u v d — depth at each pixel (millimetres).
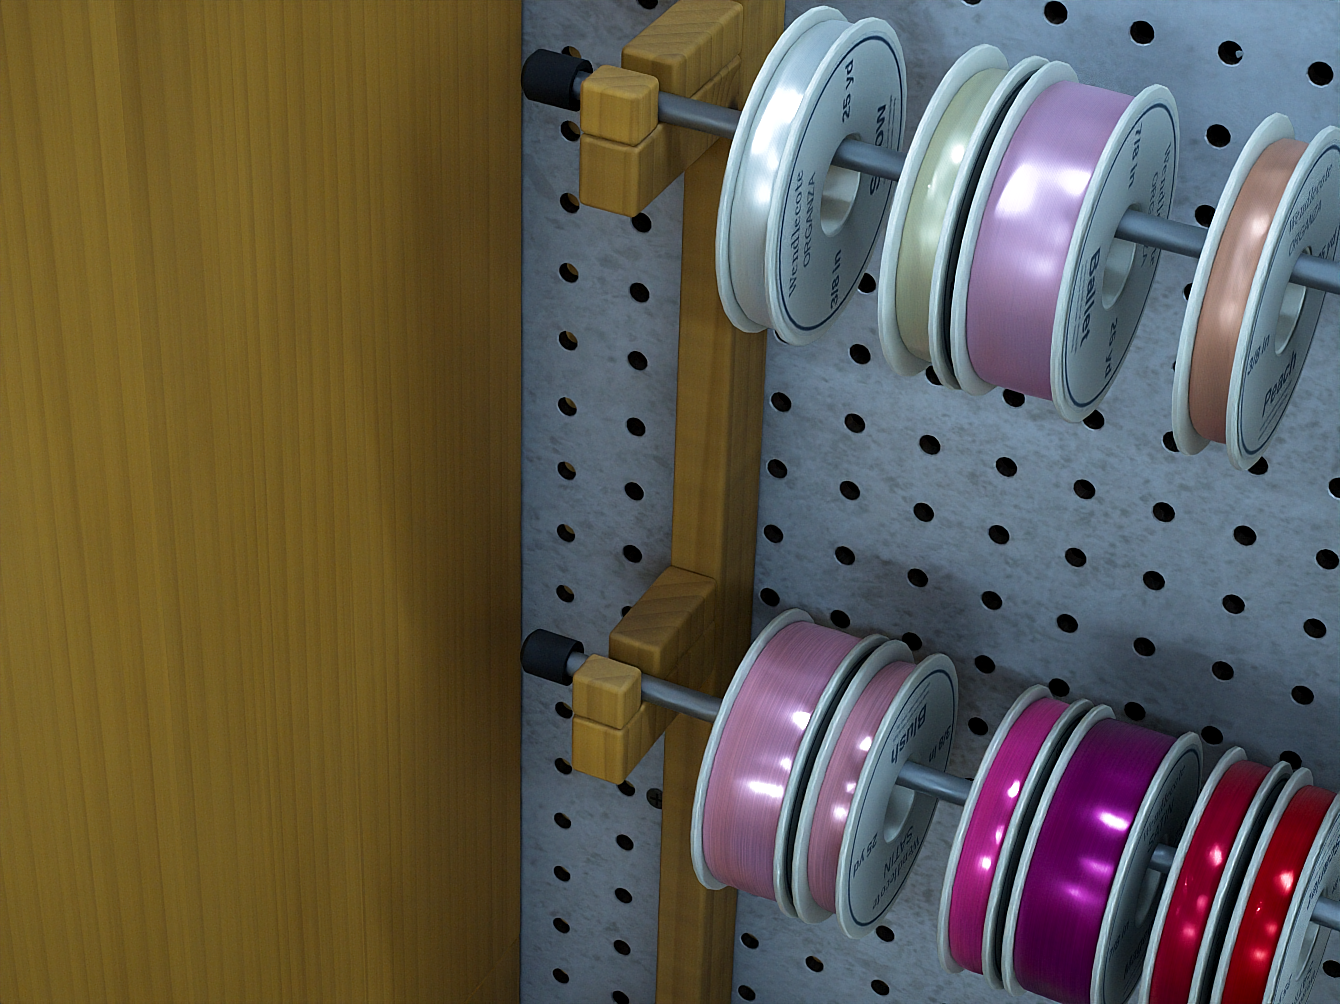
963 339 782
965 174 765
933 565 974
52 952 835
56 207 738
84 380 770
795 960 1093
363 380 908
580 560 1042
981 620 977
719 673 1004
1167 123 799
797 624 929
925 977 1068
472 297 960
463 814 1068
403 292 916
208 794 892
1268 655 933
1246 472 904
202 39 776
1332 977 986
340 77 846
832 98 797
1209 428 770
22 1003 828
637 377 991
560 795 1105
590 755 948
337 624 937
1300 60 830
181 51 769
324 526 912
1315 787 878
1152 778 870
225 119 797
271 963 961
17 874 807
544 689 1081
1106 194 763
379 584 956
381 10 856
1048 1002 1047
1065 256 759
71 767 817
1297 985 882
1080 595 954
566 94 840
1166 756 872
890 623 995
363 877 1006
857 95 814
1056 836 865
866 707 898
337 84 845
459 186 930
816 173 802
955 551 968
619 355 990
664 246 959
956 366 786
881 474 966
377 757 990
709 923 1067
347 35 843
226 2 782
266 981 962
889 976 1075
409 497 959
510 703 1078
